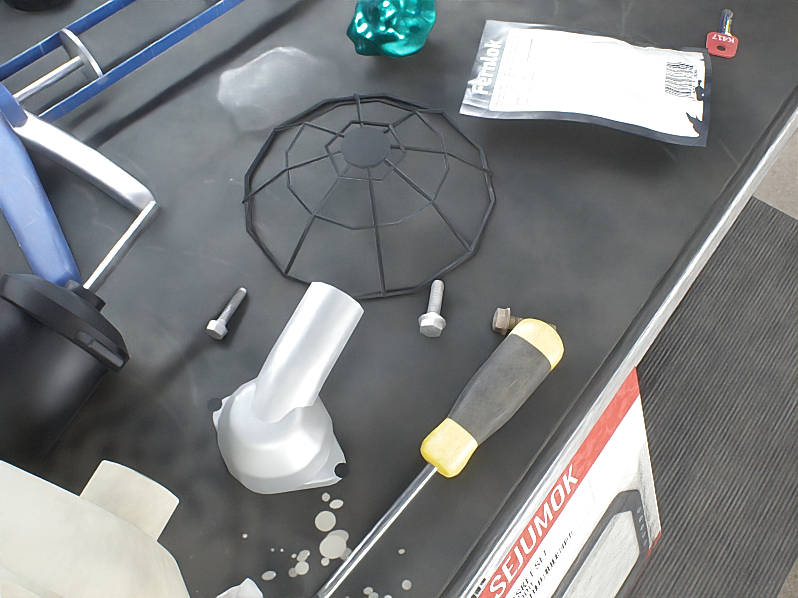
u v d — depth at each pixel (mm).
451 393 469
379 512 436
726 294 1787
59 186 545
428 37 610
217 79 591
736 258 1833
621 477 1247
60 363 415
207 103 580
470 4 627
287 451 409
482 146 559
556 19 618
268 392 412
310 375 416
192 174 549
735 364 1705
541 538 1079
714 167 548
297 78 591
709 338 1735
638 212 531
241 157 555
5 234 526
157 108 578
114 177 518
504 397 438
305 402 417
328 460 440
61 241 497
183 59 601
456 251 517
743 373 1695
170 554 385
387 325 491
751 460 1604
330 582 413
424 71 593
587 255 515
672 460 1605
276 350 420
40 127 529
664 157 553
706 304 1776
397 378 474
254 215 532
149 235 525
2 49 608
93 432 460
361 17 572
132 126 570
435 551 426
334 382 473
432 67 595
